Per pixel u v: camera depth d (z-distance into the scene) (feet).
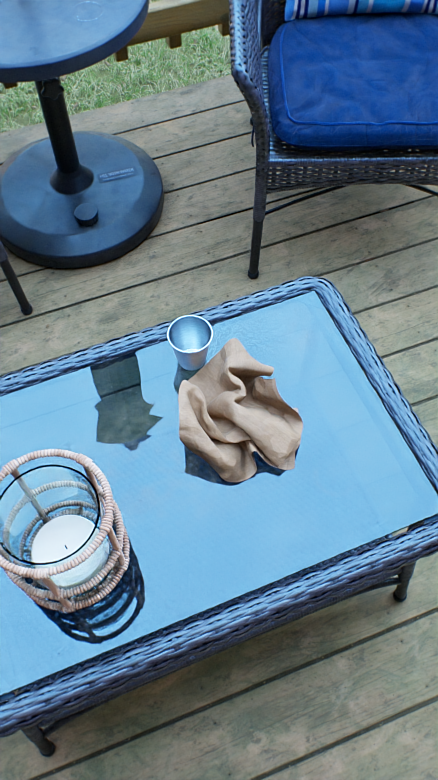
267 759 4.250
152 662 3.074
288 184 5.209
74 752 4.274
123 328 5.858
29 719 2.980
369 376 3.817
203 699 4.419
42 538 3.155
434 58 5.209
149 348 3.953
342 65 5.172
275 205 6.549
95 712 4.385
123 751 4.277
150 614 4.171
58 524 3.188
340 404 5.478
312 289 4.117
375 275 6.124
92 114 7.207
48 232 6.029
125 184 6.300
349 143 4.926
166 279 6.117
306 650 4.562
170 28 6.565
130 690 4.015
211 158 6.870
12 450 5.297
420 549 3.324
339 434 5.349
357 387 3.871
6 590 4.244
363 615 4.671
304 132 4.900
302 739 4.303
